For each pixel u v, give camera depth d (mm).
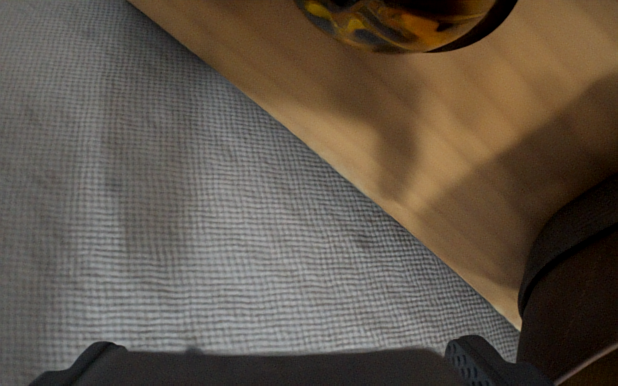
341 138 203
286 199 225
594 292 114
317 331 196
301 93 200
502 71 144
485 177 174
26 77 198
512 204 174
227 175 218
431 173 188
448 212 195
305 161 242
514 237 183
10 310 147
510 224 180
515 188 169
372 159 201
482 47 143
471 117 162
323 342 195
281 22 181
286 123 216
